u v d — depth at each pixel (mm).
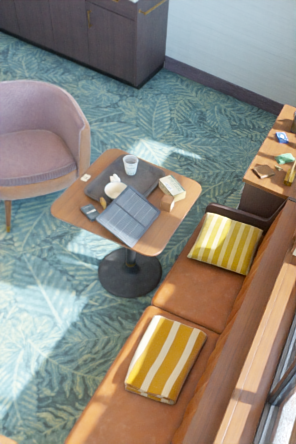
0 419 2233
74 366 2485
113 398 2011
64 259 2890
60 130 2959
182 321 2344
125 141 3733
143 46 3930
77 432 1893
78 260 2912
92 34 3864
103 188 2388
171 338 2223
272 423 1599
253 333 1991
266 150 2892
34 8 3860
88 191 2334
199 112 4244
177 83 4452
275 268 2256
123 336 2666
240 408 1649
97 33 3842
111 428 1931
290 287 2058
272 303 1977
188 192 2534
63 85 3985
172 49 4396
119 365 2114
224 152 3968
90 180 2405
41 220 3033
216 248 2556
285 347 1806
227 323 2319
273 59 4145
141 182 2486
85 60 4081
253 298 2109
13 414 2262
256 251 2765
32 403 2315
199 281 2520
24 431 2227
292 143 3011
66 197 2292
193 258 2565
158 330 2228
